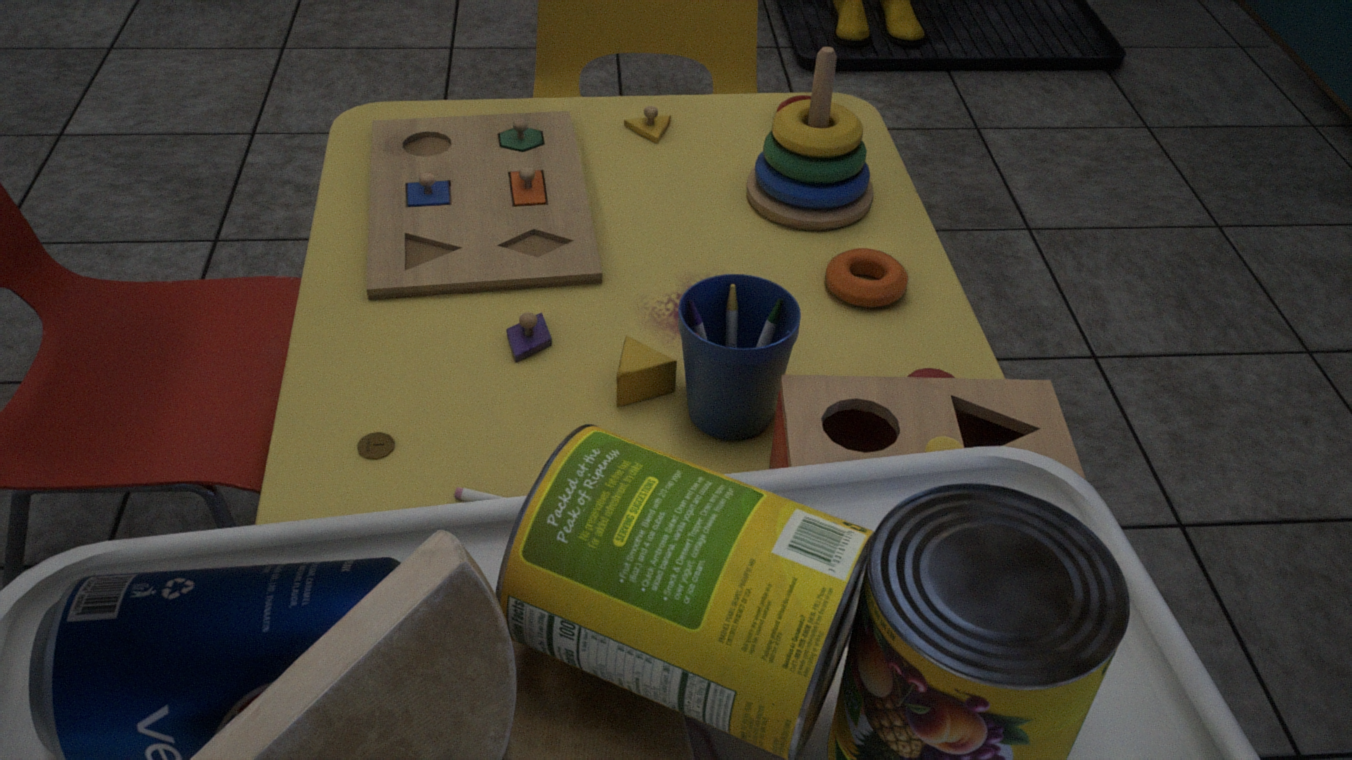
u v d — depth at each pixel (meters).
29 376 1.200
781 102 1.256
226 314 1.271
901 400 0.741
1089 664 0.337
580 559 0.366
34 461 1.115
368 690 0.350
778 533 0.366
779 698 0.352
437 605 0.354
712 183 1.135
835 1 2.519
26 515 1.145
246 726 0.357
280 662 0.378
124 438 1.141
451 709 0.363
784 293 0.856
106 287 1.297
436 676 0.358
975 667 0.334
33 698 0.376
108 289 1.296
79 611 0.381
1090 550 0.368
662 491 0.374
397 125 1.171
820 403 0.736
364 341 0.947
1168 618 0.461
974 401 0.743
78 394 1.194
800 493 0.512
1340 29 2.306
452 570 0.354
